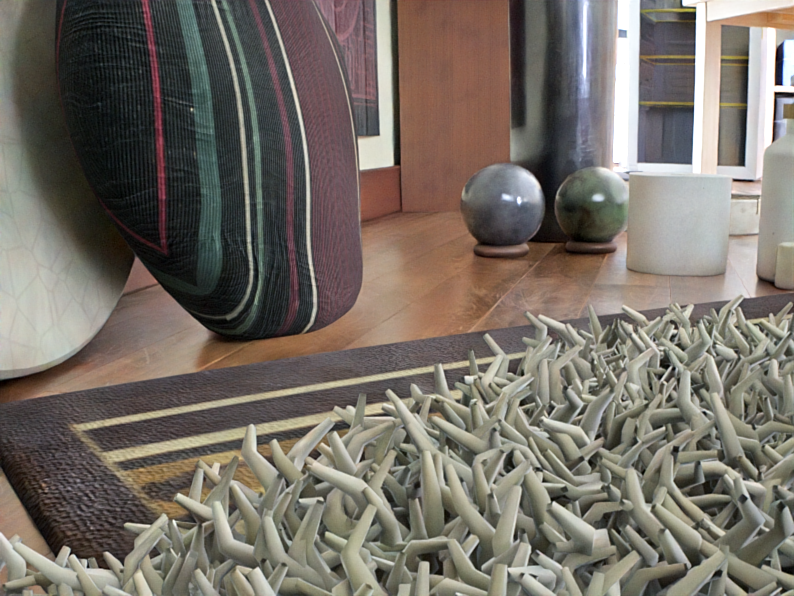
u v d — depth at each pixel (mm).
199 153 587
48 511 374
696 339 422
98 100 540
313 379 559
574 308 808
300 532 226
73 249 658
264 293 677
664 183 969
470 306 826
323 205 704
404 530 253
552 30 1198
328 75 714
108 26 532
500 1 1715
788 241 926
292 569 223
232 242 638
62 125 654
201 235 620
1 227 586
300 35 674
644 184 987
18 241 601
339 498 270
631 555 186
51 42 645
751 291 896
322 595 214
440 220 1689
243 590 204
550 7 1188
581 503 267
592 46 1204
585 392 347
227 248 637
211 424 477
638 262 1020
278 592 222
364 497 235
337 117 726
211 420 484
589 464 314
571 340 444
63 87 551
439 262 1118
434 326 743
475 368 401
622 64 4806
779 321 473
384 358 606
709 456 268
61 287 642
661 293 883
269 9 642
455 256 1171
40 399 539
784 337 405
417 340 658
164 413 500
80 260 665
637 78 3315
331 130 712
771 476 268
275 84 637
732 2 2578
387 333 721
